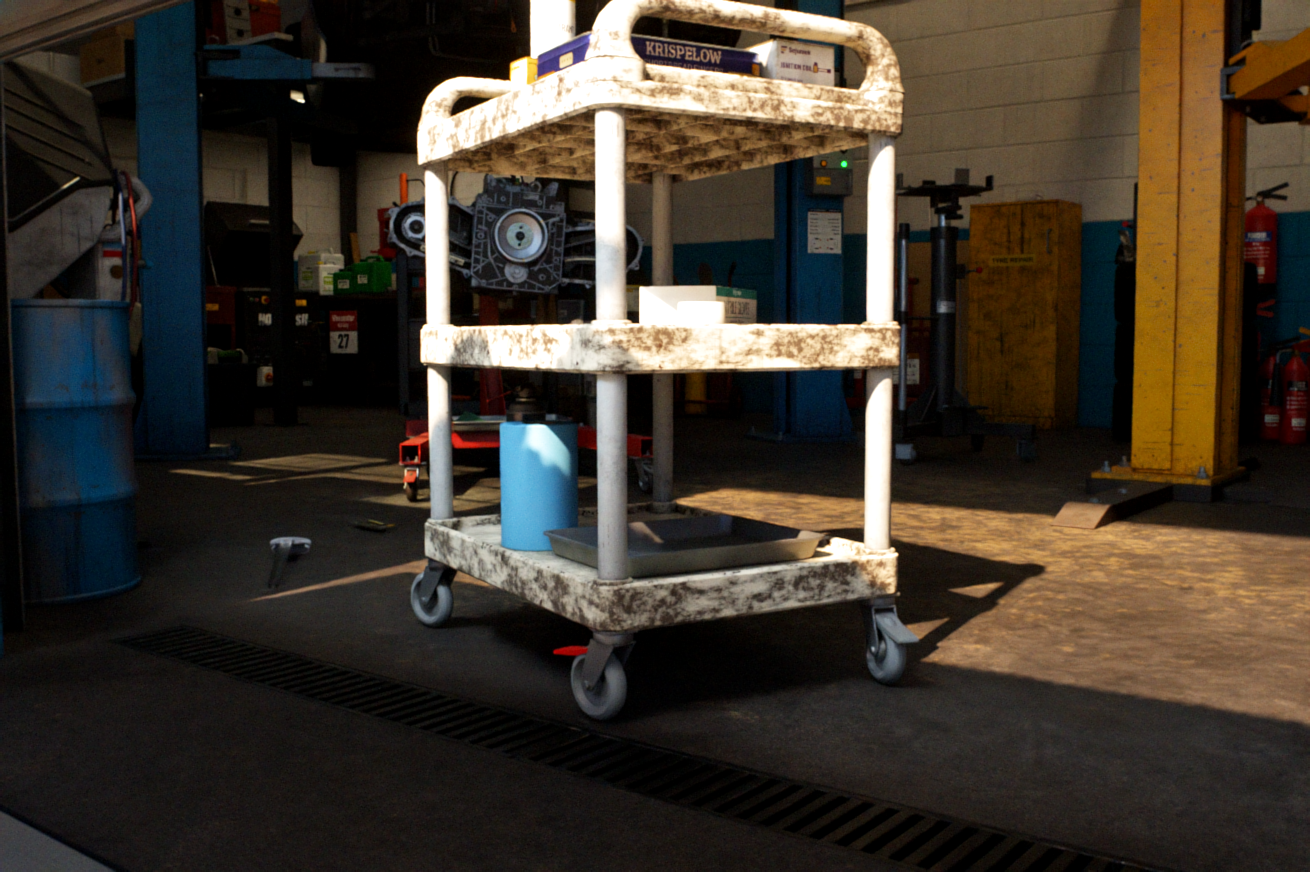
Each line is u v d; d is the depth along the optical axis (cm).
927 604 236.6
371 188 1041.5
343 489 417.4
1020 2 695.7
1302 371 571.8
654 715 167.9
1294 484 423.3
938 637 210.6
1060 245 657.6
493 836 126.9
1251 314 576.7
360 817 131.8
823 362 173.2
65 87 296.8
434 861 120.7
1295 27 610.6
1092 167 678.1
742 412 830.2
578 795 138.4
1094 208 679.0
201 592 248.6
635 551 191.9
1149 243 389.8
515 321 573.3
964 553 291.9
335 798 137.3
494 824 130.1
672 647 204.7
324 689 180.1
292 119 600.1
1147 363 392.8
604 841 125.7
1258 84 340.4
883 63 175.8
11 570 215.4
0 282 210.8
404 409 563.3
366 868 119.0
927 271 732.8
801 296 593.6
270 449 566.8
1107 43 668.0
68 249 300.9
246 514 358.6
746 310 202.0
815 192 579.7
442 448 212.9
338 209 1048.4
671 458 236.1
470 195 970.8
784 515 354.9
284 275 714.8
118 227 314.6
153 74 506.4
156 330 514.9
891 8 743.9
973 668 190.8
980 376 686.3
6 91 285.7
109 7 132.1
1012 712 168.2
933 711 169.0
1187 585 252.7
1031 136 697.6
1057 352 661.3
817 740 157.2
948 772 145.2
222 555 291.0
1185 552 291.3
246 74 503.8
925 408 525.8
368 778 143.6
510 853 122.7
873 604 182.7
